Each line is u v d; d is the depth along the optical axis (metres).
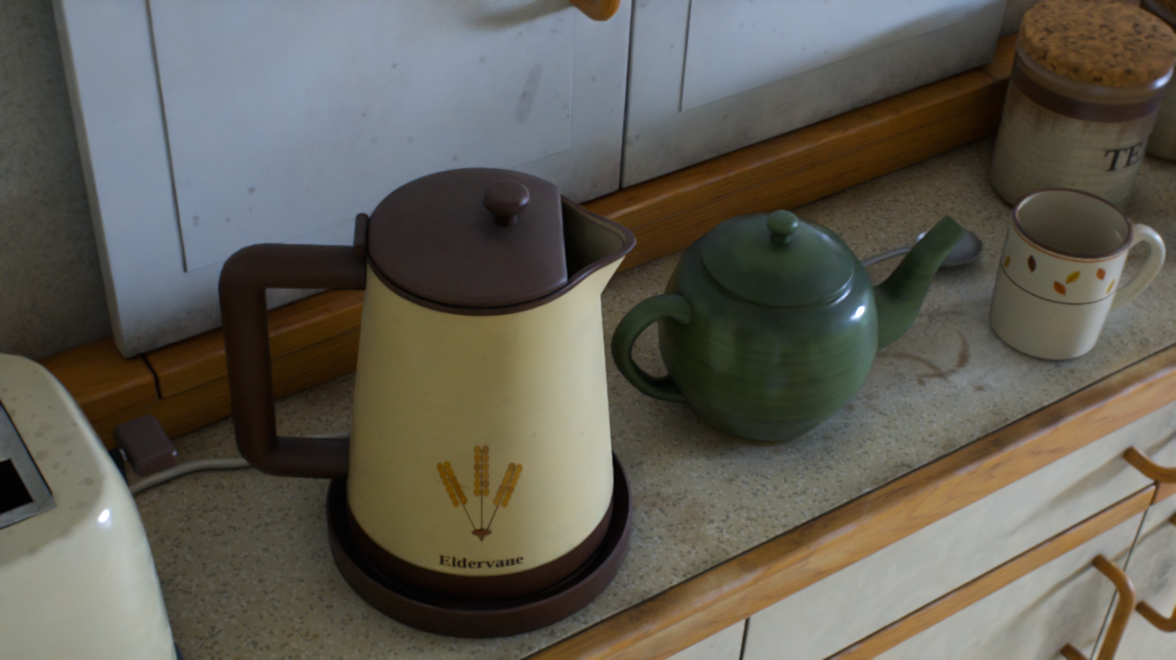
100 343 0.995
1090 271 1.063
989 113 1.317
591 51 1.050
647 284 1.164
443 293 0.796
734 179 1.174
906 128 1.255
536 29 1.012
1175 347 1.134
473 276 0.802
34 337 0.974
